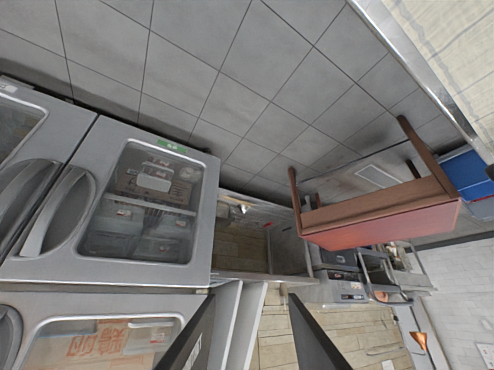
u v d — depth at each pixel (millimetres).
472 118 158
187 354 63
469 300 2862
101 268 638
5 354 467
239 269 1798
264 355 1562
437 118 1113
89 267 624
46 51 801
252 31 750
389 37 110
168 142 1022
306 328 76
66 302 562
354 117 1101
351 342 2091
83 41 772
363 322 2326
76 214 668
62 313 548
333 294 1381
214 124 1133
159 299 682
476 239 2967
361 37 771
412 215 919
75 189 701
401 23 104
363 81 923
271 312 1767
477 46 114
